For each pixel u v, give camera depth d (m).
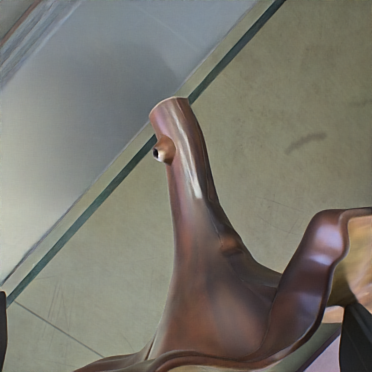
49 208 0.198
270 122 1.209
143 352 0.103
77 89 0.186
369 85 1.238
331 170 1.289
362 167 1.307
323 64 1.194
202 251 0.102
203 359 0.073
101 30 0.182
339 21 1.170
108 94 0.189
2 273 0.202
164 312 0.102
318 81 1.204
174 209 0.110
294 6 1.134
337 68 1.205
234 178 1.233
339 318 0.105
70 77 0.184
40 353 1.262
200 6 0.187
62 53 0.181
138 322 1.299
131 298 1.272
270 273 0.100
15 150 0.188
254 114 1.193
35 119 0.186
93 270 1.224
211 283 0.096
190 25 0.188
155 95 0.194
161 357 0.072
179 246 0.106
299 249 0.081
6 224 0.196
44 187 0.195
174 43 0.189
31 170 0.192
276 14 1.131
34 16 0.519
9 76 0.185
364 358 0.090
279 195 1.277
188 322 0.094
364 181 1.322
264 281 0.096
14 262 0.202
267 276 0.098
